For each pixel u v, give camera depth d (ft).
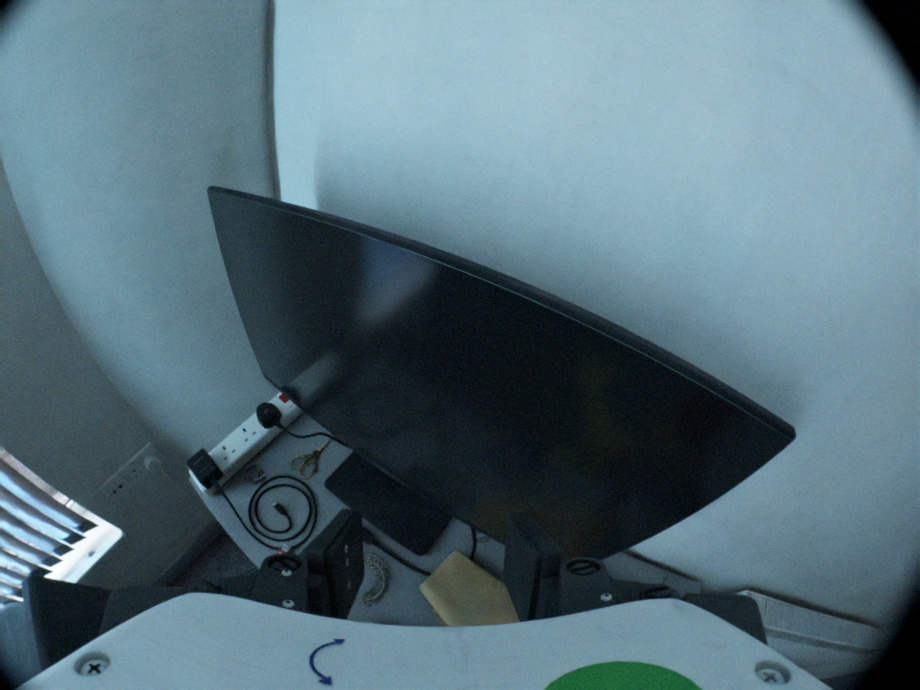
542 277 1.013
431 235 1.166
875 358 0.333
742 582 1.064
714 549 1.109
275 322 1.210
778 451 0.347
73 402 1.280
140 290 1.353
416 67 0.791
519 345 0.602
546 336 0.556
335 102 1.019
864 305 0.333
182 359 1.782
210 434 2.346
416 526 1.586
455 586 1.313
